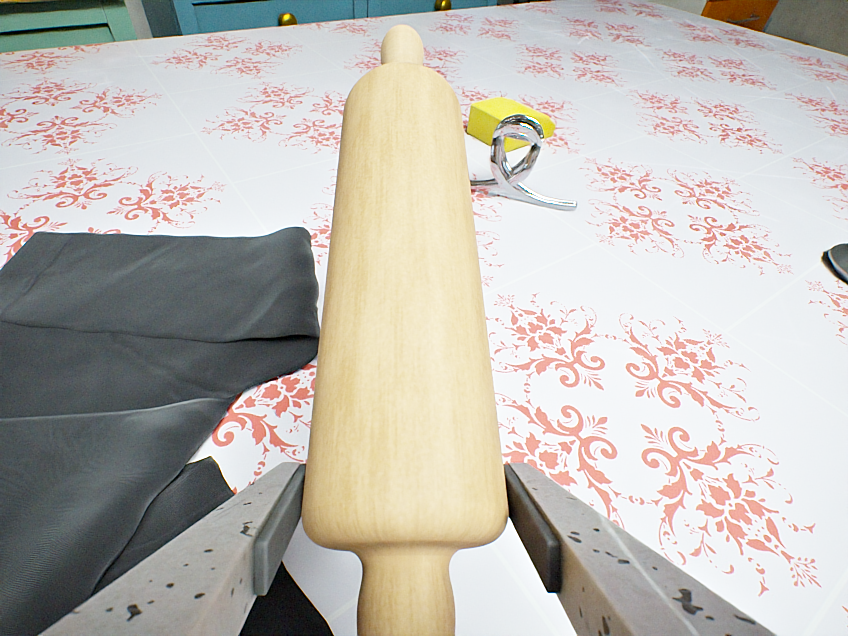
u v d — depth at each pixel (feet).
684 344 0.813
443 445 0.257
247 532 0.217
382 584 0.255
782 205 1.191
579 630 0.196
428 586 0.254
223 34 1.902
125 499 0.506
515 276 0.916
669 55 2.117
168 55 1.682
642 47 2.184
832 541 0.584
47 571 0.453
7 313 0.739
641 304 0.881
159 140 1.219
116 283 0.808
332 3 2.906
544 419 0.684
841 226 1.135
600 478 0.624
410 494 0.239
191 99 1.419
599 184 1.206
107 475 0.537
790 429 0.700
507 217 1.066
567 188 1.180
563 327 0.823
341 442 0.265
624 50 2.127
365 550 0.264
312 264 0.834
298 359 0.713
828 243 1.077
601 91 1.713
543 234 1.026
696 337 0.827
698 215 1.128
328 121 1.371
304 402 0.678
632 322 0.844
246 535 0.214
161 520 0.533
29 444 0.577
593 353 0.784
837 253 1.003
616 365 0.768
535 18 2.454
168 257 0.873
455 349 0.295
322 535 0.256
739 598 0.530
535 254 0.972
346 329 0.306
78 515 0.499
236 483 0.586
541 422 0.680
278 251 0.864
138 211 0.987
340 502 0.246
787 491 0.628
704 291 0.921
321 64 1.721
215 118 1.335
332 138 1.293
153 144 1.201
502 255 0.962
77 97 1.375
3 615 0.429
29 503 0.524
